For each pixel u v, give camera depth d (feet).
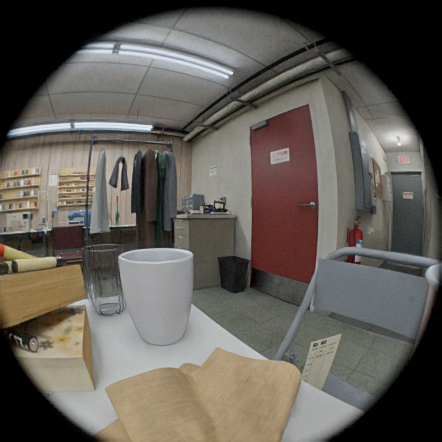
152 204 5.323
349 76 4.165
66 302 0.536
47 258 0.567
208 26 3.134
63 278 0.542
